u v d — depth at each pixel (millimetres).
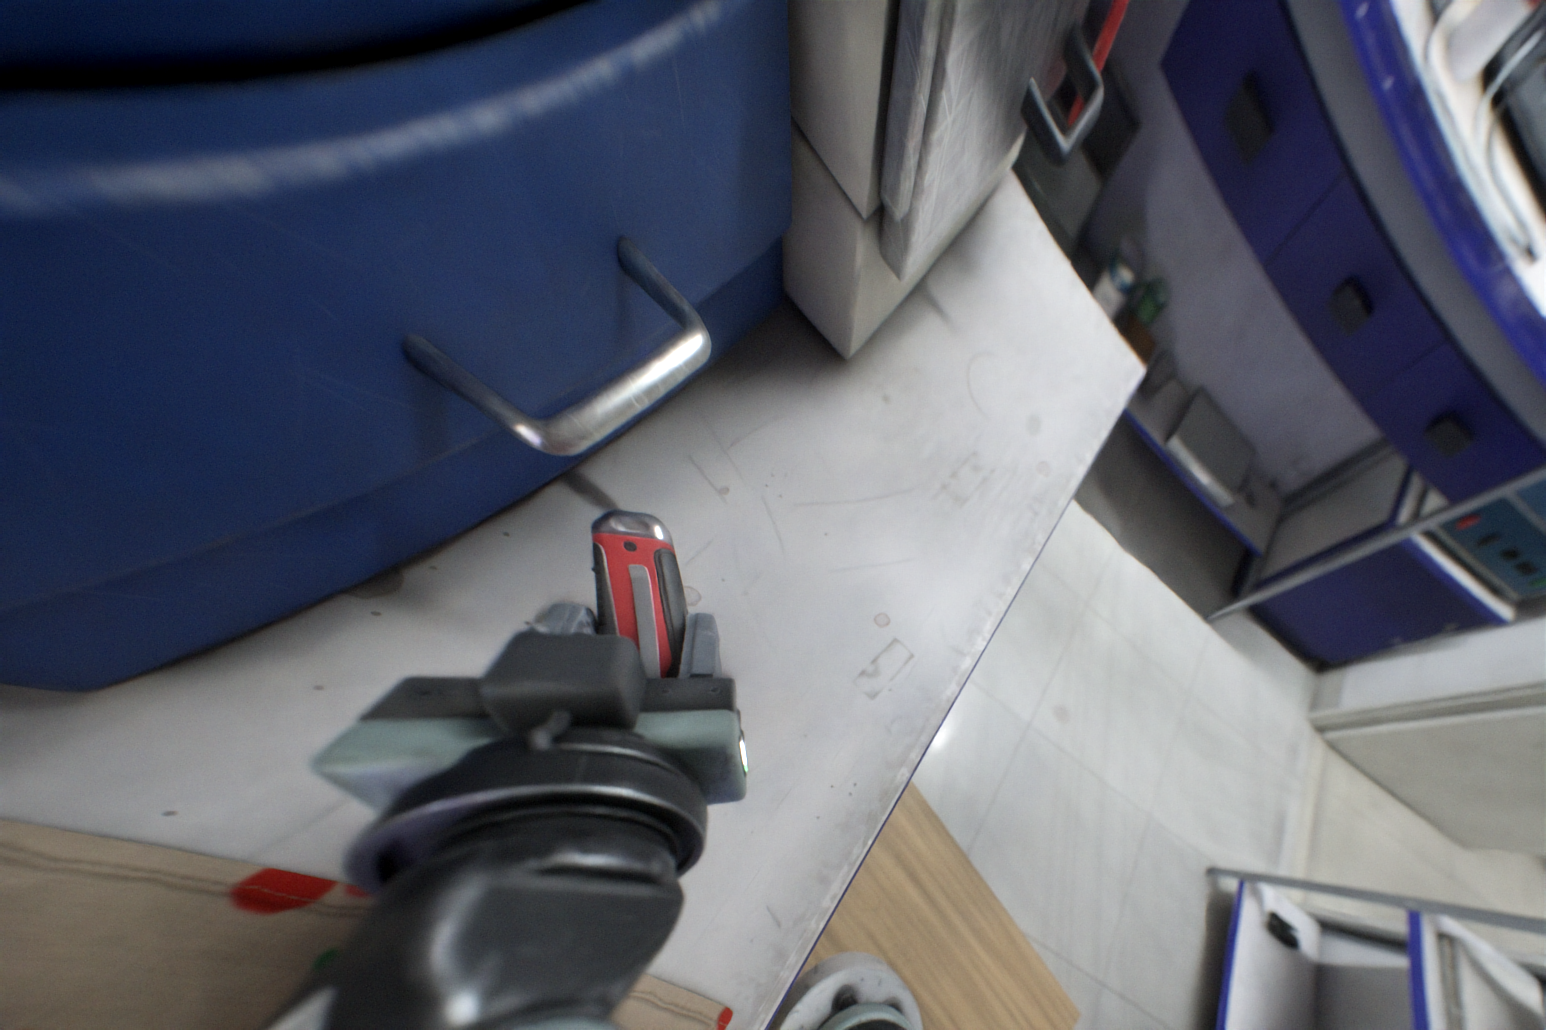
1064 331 418
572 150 160
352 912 175
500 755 99
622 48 165
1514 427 1136
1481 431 1151
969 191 292
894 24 211
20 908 161
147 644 165
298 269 132
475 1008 71
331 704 184
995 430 362
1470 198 941
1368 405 1165
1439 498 1461
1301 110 958
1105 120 1388
